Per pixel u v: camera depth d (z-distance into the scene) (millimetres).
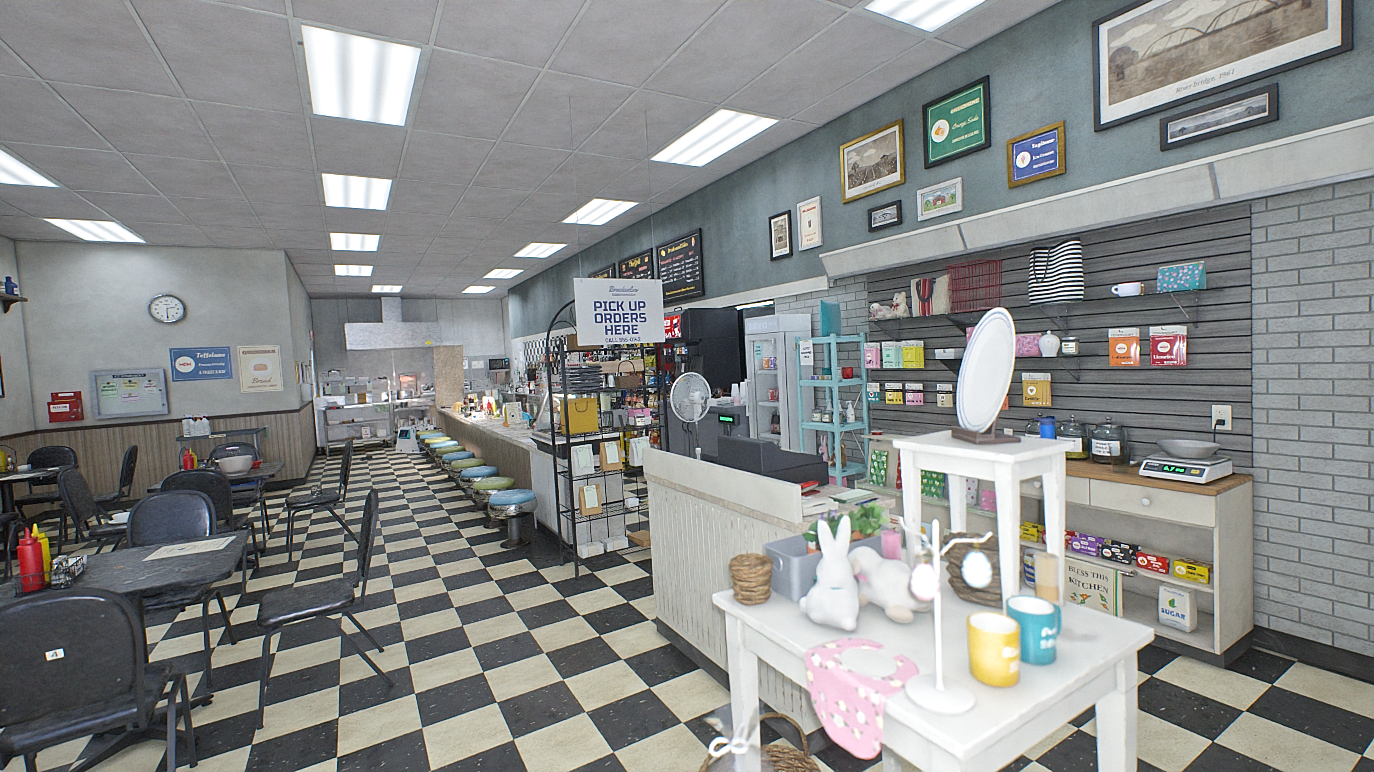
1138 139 2729
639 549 4543
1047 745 2132
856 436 4769
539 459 4998
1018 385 3569
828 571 1242
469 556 4599
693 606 2796
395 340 12965
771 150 4967
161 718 2507
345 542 5162
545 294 10886
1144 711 2291
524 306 12212
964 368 1431
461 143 4433
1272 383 2595
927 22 3106
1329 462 2461
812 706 2141
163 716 2515
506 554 4598
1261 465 2646
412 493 7040
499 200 6036
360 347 12621
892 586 1273
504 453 6730
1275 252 2555
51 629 1698
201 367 7401
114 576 2320
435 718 2500
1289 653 2613
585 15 2872
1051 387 3402
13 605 1647
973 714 939
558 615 3445
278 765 2253
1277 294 2559
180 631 3510
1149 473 2702
